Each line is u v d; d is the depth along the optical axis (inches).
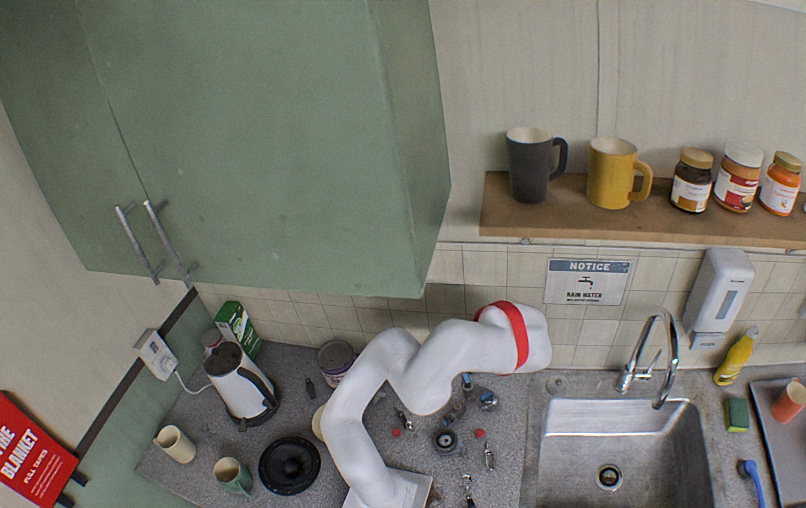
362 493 25.39
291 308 44.92
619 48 20.20
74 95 17.81
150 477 34.65
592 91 22.67
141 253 23.03
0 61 17.07
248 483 32.77
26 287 24.91
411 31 18.00
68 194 24.21
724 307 25.18
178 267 22.48
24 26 14.91
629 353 36.16
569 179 25.85
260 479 31.90
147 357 38.11
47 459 23.70
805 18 12.95
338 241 19.92
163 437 35.93
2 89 18.82
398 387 23.07
